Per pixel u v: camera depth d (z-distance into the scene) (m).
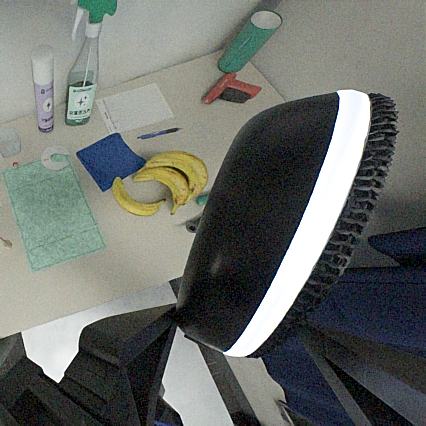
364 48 0.380
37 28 0.380
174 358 0.439
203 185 0.369
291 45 0.466
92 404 0.054
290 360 0.545
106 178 0.467
